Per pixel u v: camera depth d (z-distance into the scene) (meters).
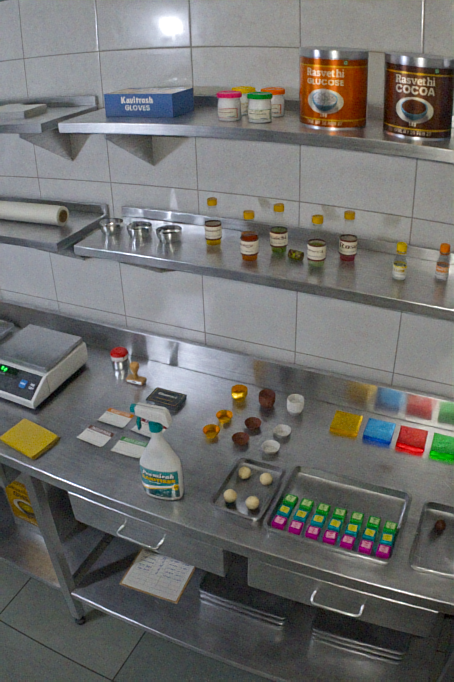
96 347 2.093
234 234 1.609
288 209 1.553
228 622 1.814
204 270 1.445
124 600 1.897
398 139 1.119
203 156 1.583
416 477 1.478
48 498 2.000
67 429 1.703
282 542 1.324
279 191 1.539
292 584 1.321
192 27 1.408
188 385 1.878
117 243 1.587
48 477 1.548
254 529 1.362
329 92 1.153
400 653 1.574
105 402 1.813
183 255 1.496
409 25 1.186
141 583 1.955
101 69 1.578
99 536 2.150
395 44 1.223
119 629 2.022
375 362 1.659
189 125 1.273
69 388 1.882
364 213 1.465
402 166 1.362
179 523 1.387
